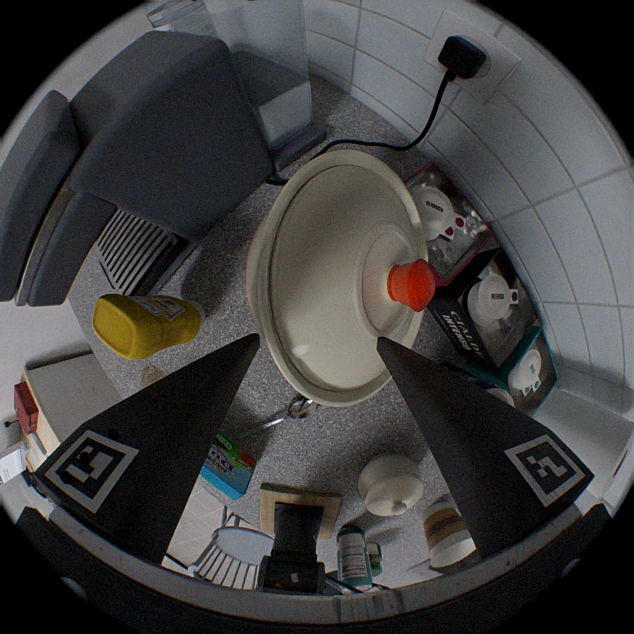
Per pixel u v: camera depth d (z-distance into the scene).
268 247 0.085
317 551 0.327
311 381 0.119
